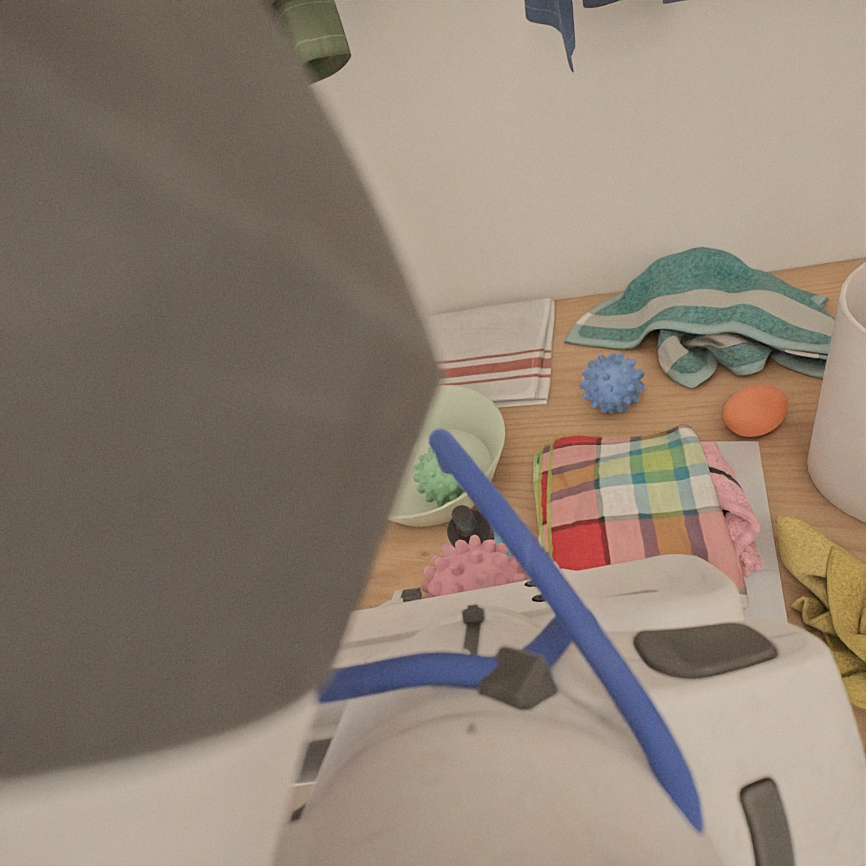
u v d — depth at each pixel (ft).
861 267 1.079
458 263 2.330
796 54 1.516
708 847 0.291
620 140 1.794
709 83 1.615
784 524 1.201
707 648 0.406
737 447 1.490
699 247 1.879
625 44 1.596
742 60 1.555
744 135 1.691
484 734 0.301
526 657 0.346
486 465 1.747
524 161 1.929
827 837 0.365
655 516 1.314
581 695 0.347
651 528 1.302
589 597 0.667
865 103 1.559
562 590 0.356
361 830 0.273
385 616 0.755
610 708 0.342
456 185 2.064
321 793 0.325
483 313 2.345
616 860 0.240
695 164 1.789
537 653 0.361
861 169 1.681
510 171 1.969
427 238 2.275
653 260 2.083
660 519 1.307
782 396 1.426
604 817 0.262
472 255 2.281
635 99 1.694
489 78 1.757
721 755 0.352
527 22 1.618
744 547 1.226
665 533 1.285
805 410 1.501
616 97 1.704
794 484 1.361
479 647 0.410
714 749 0.352
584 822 0.255
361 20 1.728
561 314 2.211
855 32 1.452
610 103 1.720
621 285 2.202
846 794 0.369
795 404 1.526
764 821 0.350
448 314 2.465
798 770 0.363
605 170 1.879
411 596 0.909
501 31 1.652
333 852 0.270
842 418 1.119
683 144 1.754
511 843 0.238
